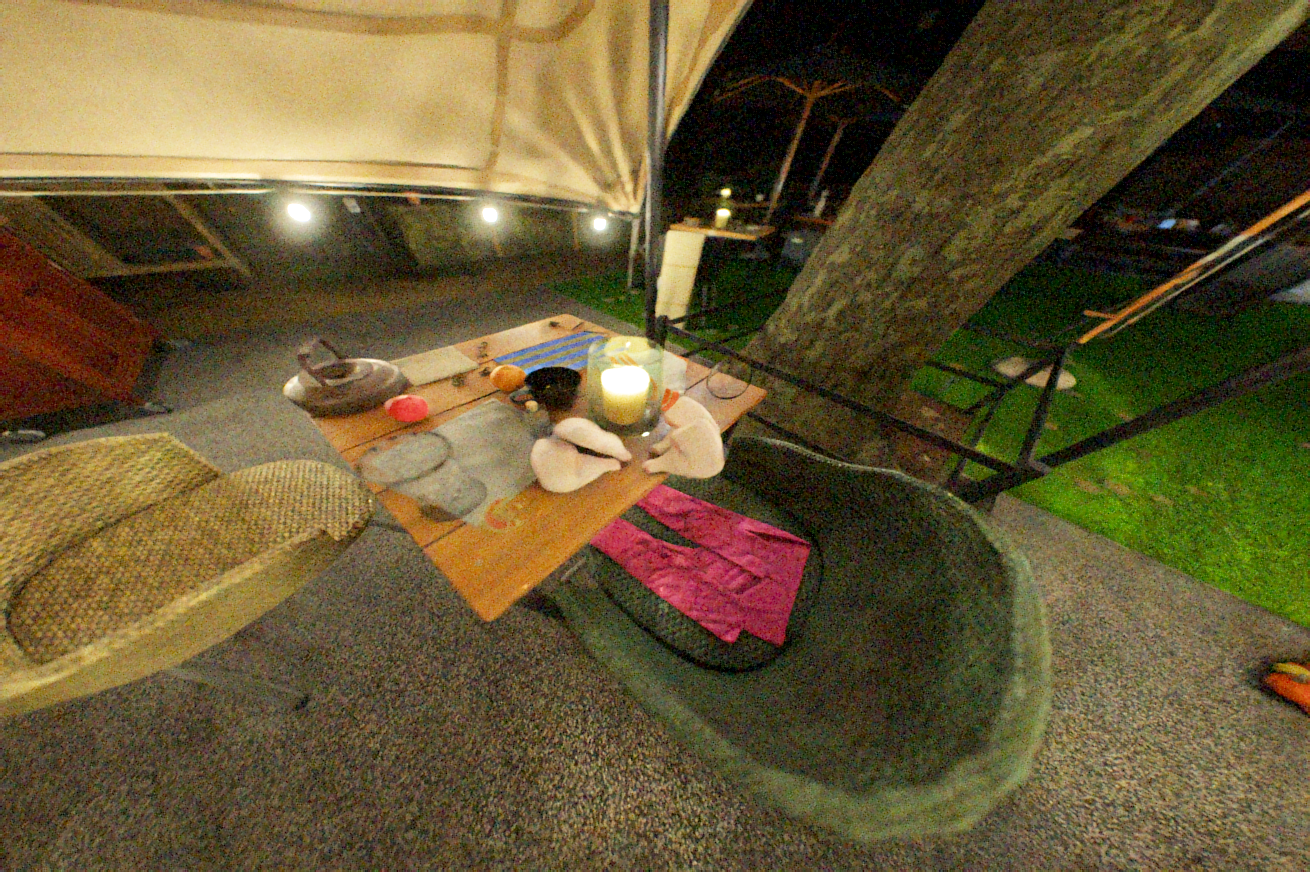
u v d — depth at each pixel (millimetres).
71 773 641
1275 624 1006
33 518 591
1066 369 2361
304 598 907
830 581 632
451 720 732
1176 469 1570
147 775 645
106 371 1340
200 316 2225
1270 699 852
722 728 350
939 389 1998
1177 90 623
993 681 314
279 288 2710
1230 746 774
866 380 1257
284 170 1003
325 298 2599
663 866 596
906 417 1745
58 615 534
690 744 326
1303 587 1107
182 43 635
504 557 395
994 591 388
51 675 344
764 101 3882
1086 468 1532
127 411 1453
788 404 1443
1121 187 6706
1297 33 1469
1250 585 1110
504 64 934
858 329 1124
